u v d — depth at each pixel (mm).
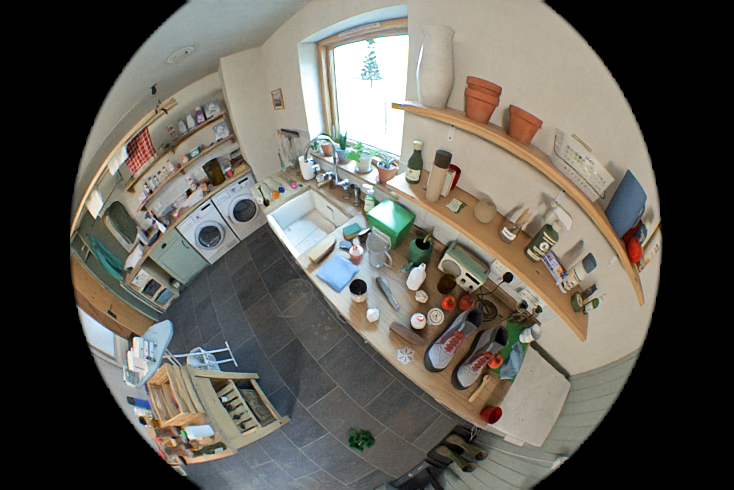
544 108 198
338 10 296
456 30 199
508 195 473
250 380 967
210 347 1180
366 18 337
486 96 248
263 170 1824
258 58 844
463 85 351
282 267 1882
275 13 274
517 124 243
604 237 165
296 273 1837
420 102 396
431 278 816
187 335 1182
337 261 874
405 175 665
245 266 1879
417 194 586
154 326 481
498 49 169
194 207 1299
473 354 524
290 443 693
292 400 1009
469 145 487
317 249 872
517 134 260
